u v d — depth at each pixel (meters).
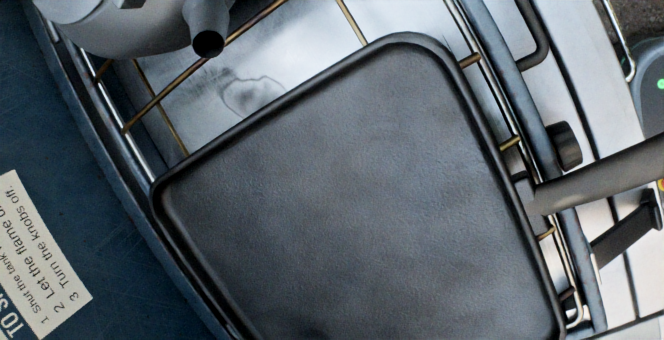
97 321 0.282
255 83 0.302
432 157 0.231
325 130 0.246
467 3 0.205
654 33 0.771
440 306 0.267
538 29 0.247
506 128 0.255
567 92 0.279
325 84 0.233
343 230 0.269
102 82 0.319
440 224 0.245
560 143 0.245
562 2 0.255
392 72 0.220
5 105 0.272
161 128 0.349
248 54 0.295
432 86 0.216
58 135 0.311
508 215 0.228
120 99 0.342
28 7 0.302
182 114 0.336
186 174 0.295
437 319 0.272
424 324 0.278
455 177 0.231
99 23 0.188
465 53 0.246
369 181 0.250
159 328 0.329
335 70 0.215
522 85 0.212
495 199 0.227
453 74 0.196
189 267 0.314
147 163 0.345
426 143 0.229
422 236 0.252
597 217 0.304
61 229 0.286
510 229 0.231
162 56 0.321
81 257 0.293
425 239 0.252
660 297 0.306
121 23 0.190
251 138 0.265
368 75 0.225
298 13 0.271
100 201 0.328
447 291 0.261
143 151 0.345
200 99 0.324
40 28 0.305
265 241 0.295
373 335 0.297
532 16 0.245
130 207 0.343
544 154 0.221
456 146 0.224
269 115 0.249
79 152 0.325
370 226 0.261
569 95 0.279
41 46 0.314
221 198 0.293
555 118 0.289
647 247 0.296
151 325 0.323
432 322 0.275
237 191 0.286
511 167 0.264
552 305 0.224
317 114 0.244
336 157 0.251
